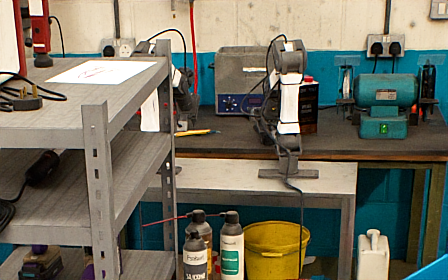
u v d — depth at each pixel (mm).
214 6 3605
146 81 1749
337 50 3586
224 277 2091
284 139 2770
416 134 3176
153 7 3657
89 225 1505
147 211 4065
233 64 3435
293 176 2794
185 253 1971
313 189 2688
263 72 3426
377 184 3792
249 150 3110
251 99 3478
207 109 3683
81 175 1775
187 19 3650
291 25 3577
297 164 2800
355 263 3542
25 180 1693
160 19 3672
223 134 3298
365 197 3828
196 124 3457
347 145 3085
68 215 1557
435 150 2981
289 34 3594
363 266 3392
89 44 3779
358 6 3494
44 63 1928
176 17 3656
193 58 3655
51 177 1772
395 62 3561
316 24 3556
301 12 3547
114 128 1492
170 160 2103
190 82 3051
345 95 3093
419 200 3673
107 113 1431
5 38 1713
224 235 2043
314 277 3608
